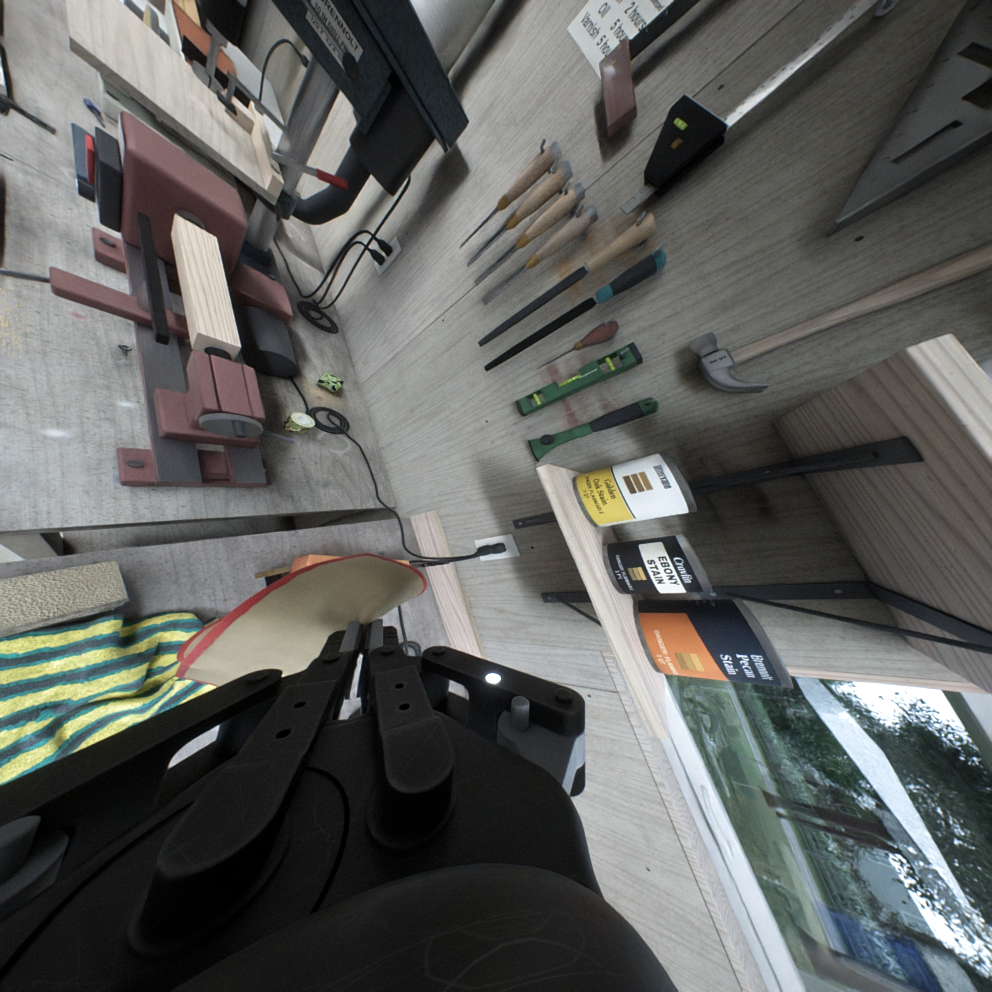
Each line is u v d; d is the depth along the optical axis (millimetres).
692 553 274
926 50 277
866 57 298
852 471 257
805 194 327
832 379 323
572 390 462
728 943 408
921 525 215
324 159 924
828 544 331
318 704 60
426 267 684
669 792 446
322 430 694
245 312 570
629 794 475
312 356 766
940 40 272
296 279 837
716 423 384
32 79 503
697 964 431
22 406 353
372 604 130
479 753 54
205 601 376
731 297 369
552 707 68
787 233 337
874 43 294
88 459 379
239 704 66
